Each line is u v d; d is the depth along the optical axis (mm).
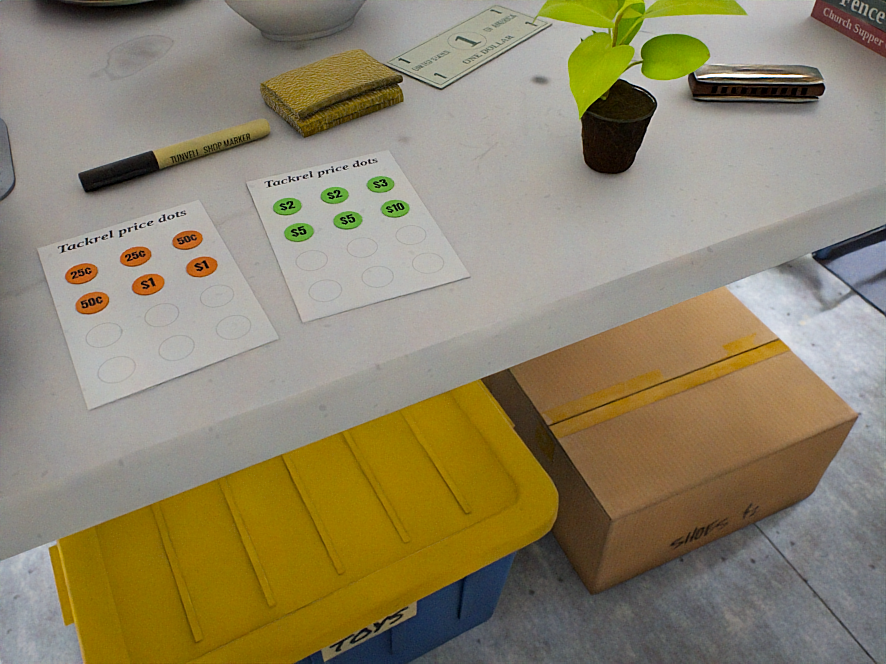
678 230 524
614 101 542
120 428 411
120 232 522
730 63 685
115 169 555
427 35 724
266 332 457
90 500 400
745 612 1112
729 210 539
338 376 436
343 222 528
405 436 963
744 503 1139
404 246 511
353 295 479
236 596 821
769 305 1545
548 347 495
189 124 618
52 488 389
